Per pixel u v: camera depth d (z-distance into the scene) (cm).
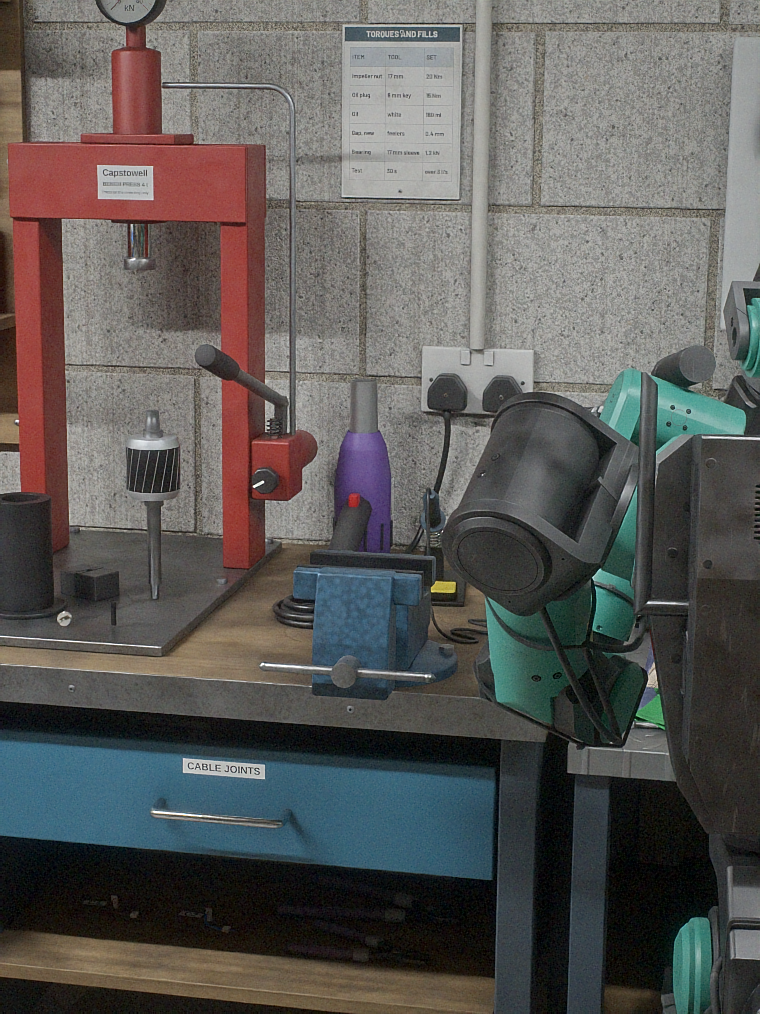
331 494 255.9
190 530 261.0
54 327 241.2
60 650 206.9
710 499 133.3
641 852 257.2
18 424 260.8
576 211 242.0
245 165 226.8
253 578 238.7
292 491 236.8
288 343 253.0
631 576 148.5
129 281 255.6
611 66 237.1
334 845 202.3
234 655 205.7
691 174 237.8
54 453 243.5
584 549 145.7
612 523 148.2
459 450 251.0
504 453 149.7
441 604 226.2
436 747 221.8
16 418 260.8
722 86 234.9
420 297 248.0
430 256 246.6
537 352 246.5
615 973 222.2
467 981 210.5
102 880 236.7
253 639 211.8
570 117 239.4
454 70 240.7
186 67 248.2
